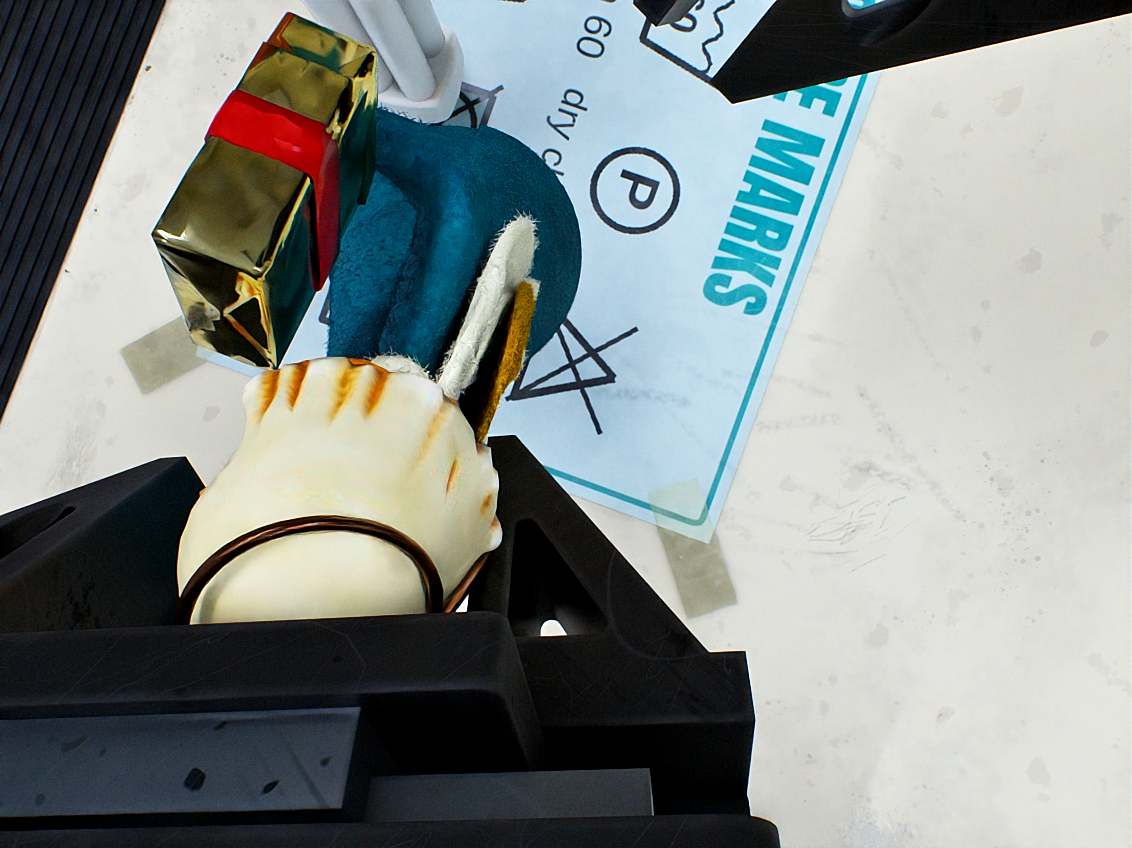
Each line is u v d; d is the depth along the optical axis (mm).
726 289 321
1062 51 316
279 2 332
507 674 71
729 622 321
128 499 113
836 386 319
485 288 114
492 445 122
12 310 1261
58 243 1260
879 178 319
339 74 95
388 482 88
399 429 95
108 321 334
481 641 70
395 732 73
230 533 82
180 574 86
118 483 119
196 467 332
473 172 117
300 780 66
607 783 69
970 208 317
